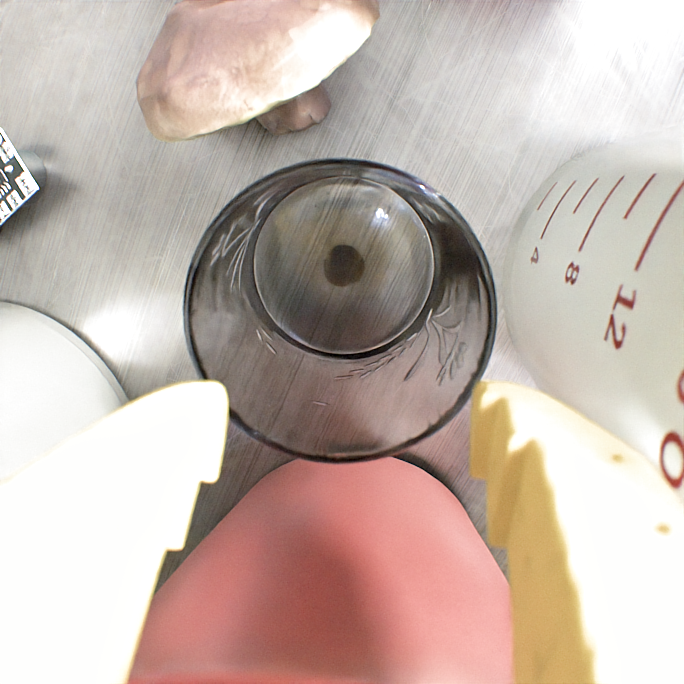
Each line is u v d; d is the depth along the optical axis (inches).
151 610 3.39
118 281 5.76
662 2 4.56
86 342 5.98
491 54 4.90
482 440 2.35
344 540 3.74
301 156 5.30
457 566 3.76
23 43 5.03
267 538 3.89
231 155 5.33
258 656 2.48
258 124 5.23
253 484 6.38
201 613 2.99
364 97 5.10
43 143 5.35
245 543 3.92
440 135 5.17
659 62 4.76
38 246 5.69
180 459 2.09
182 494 2.10
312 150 5.28
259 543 3.84
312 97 4.56
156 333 5.90
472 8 4.77
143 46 5.03
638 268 2.48
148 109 3.95
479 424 2.32
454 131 5.15
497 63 4.92
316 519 4.11
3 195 5.03
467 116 5.10
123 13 4.93
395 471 5.46
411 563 3.55
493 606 3.42
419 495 4.96
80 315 5.89
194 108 3.64
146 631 3.02
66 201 5.53
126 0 4.89
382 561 3.49
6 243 5.69
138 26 4.97
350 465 5.45
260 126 5.23
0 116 5.27
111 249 5.66
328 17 3.44
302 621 2.76
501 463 1.99
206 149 5.32
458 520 4.89
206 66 3.54
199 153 5.33
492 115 5.08
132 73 5.12
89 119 5.27
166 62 3.75
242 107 3.57
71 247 5.67
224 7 3.57
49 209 5.56
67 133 5.32
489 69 4.94
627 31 4.70
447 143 5.19
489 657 2.73
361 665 2.43
